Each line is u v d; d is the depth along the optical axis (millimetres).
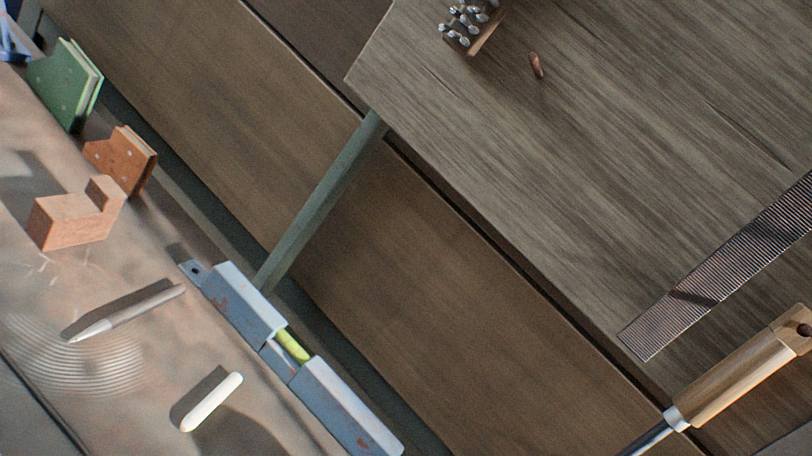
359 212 529
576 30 359
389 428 606
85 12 630
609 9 349
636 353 350
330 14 498
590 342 460
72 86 566
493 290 486
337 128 520
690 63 336
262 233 587
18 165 510
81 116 585
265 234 585
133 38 607
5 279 422
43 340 406
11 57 607
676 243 361
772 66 319
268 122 553
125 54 617
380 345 552
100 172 571
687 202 353
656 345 344
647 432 370
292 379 514
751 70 323
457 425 532
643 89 350
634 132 357
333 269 557
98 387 406
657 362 382
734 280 322
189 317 506
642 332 346
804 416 350
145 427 406
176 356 467
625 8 345
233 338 521
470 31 357
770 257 313
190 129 599
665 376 382
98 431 384
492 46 385
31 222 456
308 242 563
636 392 451
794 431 349
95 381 408
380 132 473
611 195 372
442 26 364
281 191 564
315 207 530
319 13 502
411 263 516
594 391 466
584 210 382
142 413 413
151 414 416
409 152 493
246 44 544
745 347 339
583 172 376
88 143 566
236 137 574
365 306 549
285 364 513
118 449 383
